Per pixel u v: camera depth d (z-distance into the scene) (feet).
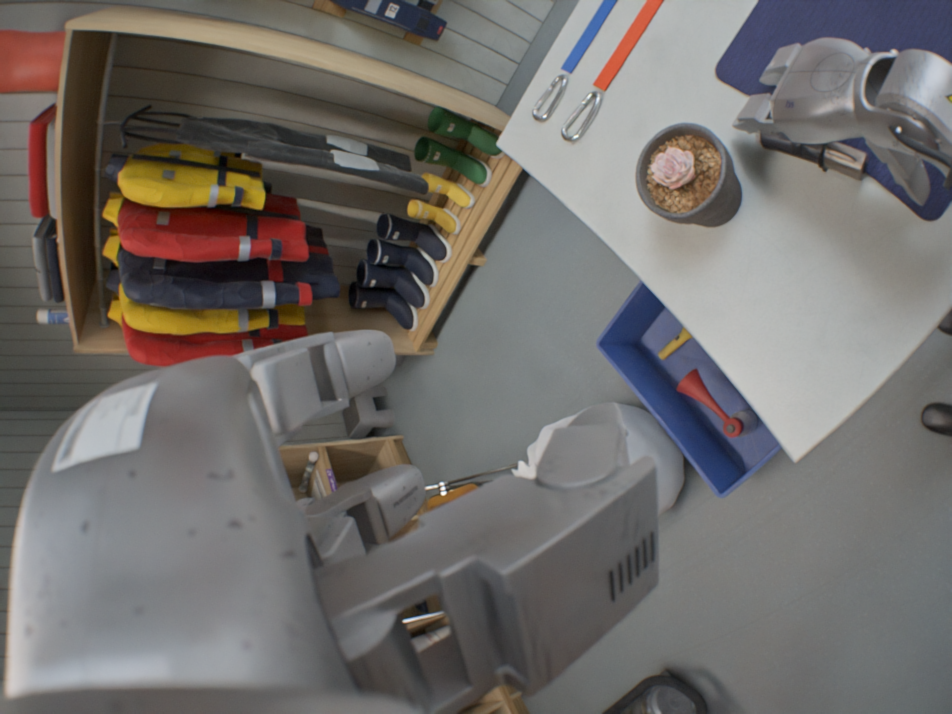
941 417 1.971
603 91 1.523
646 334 4.374
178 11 3.277
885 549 2.284
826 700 2.334
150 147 3.815
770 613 3.051
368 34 4.651
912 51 0.345
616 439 0.257
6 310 4.437
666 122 1.315
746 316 1.141
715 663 3.403
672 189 1.088
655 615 4.084
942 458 1.982
